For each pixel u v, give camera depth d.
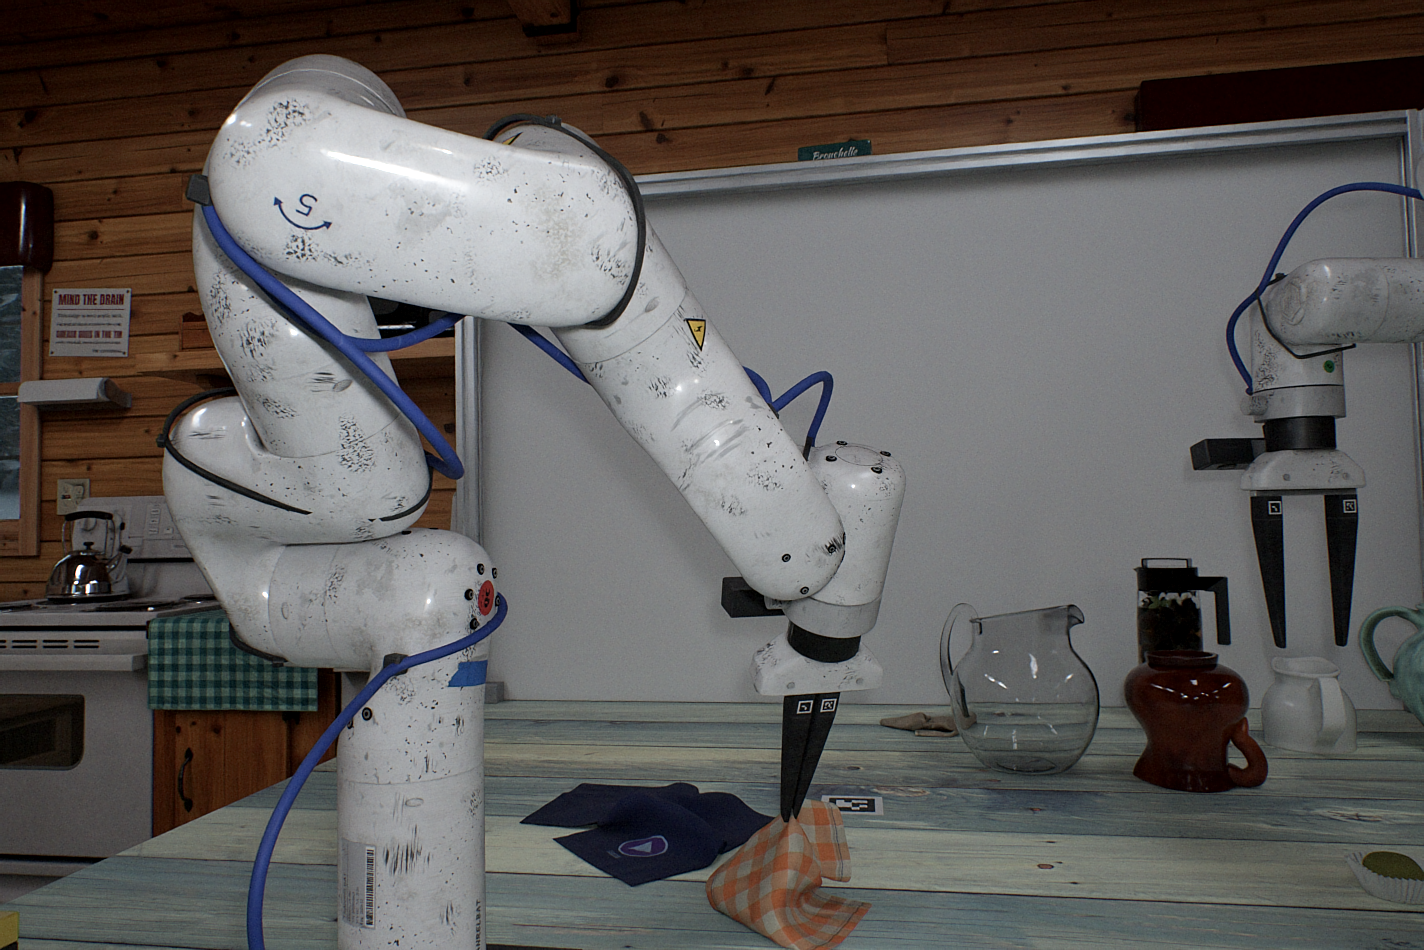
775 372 1.823
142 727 2.237
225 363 0.527
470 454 1.880
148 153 3.101
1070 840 1.008
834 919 0.819
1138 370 1.710
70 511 3.080
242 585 0.621
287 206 0.414
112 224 3.110
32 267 3.087
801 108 2.767
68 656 2.222
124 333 3.081
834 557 0.621
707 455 0.569
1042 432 1.734
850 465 0.680
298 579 0.627
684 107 2.823
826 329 1.810
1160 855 0.958
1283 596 0.904
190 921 0.847
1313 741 1.341
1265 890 0.864
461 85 2.939
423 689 0.609
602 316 0.490
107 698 2.254
